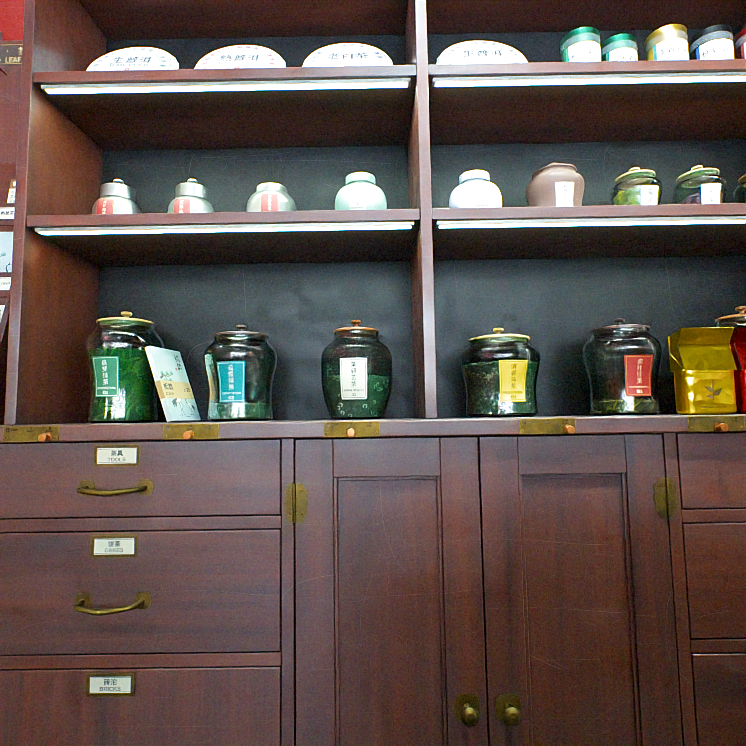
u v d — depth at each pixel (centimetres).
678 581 73.7
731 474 74.9
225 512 74.9
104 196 102.1
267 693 72.6
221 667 73.1
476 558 74.1
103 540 74.6
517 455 75.4
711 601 73.3
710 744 71.6
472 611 73.4
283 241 102.5
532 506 75.4
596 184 118.1
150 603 73.7
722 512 74.5
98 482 75.4
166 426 74.7
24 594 74.0
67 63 105.9
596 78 95.2
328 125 110.5
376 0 111.5
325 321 115.6
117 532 74.8
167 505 75.0
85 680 72.9
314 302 116.0
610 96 101.8
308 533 74.5
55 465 75.7
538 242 105.4
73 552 74.5
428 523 75.3
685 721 72.0
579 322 115.2
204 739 72.1
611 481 75.6
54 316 100.3
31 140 94.2
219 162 119.1
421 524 75.2
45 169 98.2
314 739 72.0
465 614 73.4
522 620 73.3
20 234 91.9
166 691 72.7
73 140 107.7
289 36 121.7
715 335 82.8
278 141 116.6
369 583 74.5
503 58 107.0
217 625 73.5
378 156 119.0
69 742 72.2
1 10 123.9
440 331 115.2
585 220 92.7
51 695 72.8
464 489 75.0
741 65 94.3
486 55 107.8
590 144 118.9
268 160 119.1
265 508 74.9
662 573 73.7
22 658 73.3
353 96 100.6
